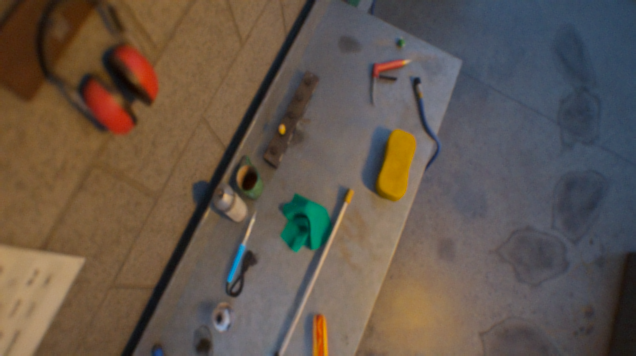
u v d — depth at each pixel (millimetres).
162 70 591
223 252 946
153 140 644
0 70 335
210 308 904
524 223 1637
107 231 615
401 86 1020
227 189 803
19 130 390
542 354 1456
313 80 1031
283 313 873
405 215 902
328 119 1022
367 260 882
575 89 1805
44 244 491
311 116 1034
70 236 532
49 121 423
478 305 1560
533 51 1913
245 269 917
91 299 643
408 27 2088
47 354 581
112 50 474
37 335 536
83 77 446
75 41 415
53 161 451
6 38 329
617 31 1872
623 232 1551
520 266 1581
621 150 1667
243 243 929
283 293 888
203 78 722
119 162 577
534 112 1801
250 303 893
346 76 1059
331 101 1040
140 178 650
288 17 1013
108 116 440
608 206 1597
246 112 1001
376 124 994
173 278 842
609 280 1500
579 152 1698
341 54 1087
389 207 915
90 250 590
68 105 441
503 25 1995
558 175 1680
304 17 1136
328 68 1077
